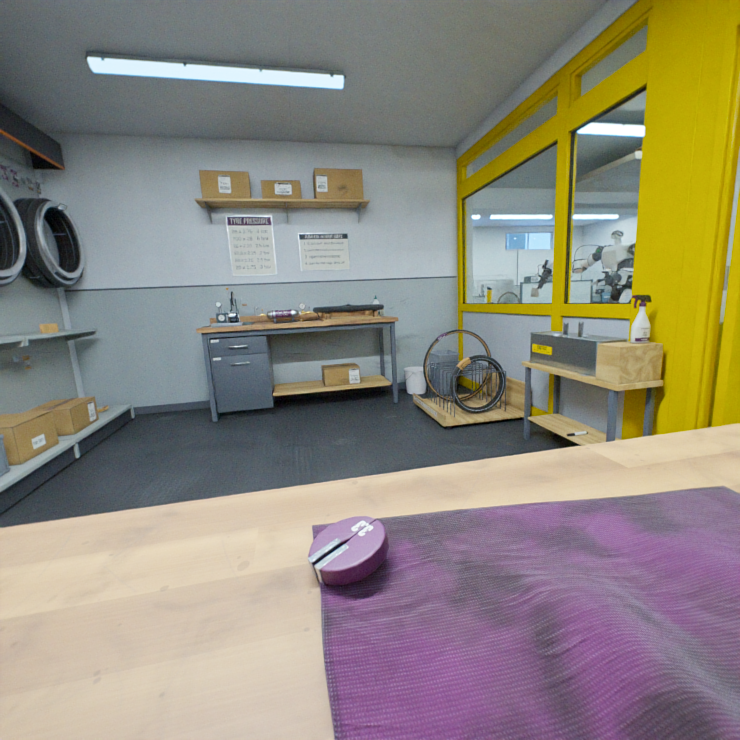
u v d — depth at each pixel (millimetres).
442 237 4273
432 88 2943
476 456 2506
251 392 3561
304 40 2338
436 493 263
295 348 4133
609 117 3310
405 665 139
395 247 4180
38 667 147
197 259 3784
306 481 2268
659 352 1943
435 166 4126
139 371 3842
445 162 4141
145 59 2400
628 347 1898
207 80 2702
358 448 2736
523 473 286
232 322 3408
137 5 2010
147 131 3429
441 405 3540
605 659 128
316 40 2343
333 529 202
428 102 3152
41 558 213
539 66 2722
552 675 131
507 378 3439
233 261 3848
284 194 3610
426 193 4154
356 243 4085
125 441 3116
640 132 3457
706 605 157
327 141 3823
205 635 158
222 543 219
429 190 4155
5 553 219
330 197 3697
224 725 123
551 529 214
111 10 2035
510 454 2513
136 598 180
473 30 2320
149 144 3537
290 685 135
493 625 153
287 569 195
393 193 4079
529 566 183
